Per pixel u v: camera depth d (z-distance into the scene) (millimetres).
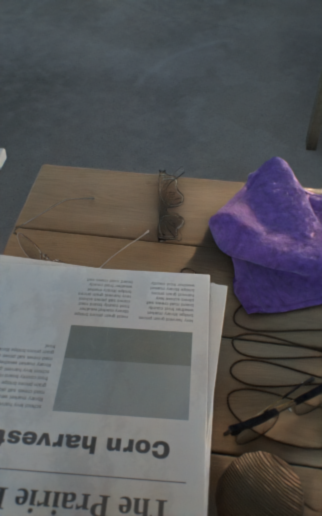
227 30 2879
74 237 799
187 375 561
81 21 2956
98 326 601
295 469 575
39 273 652
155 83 2543
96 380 558
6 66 2652
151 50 2745
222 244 757
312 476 571
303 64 2648
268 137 2266
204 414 533
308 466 581
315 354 667
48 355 578
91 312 614
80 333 596
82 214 831
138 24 2929
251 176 854
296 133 2283
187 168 2137
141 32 2870
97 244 790
